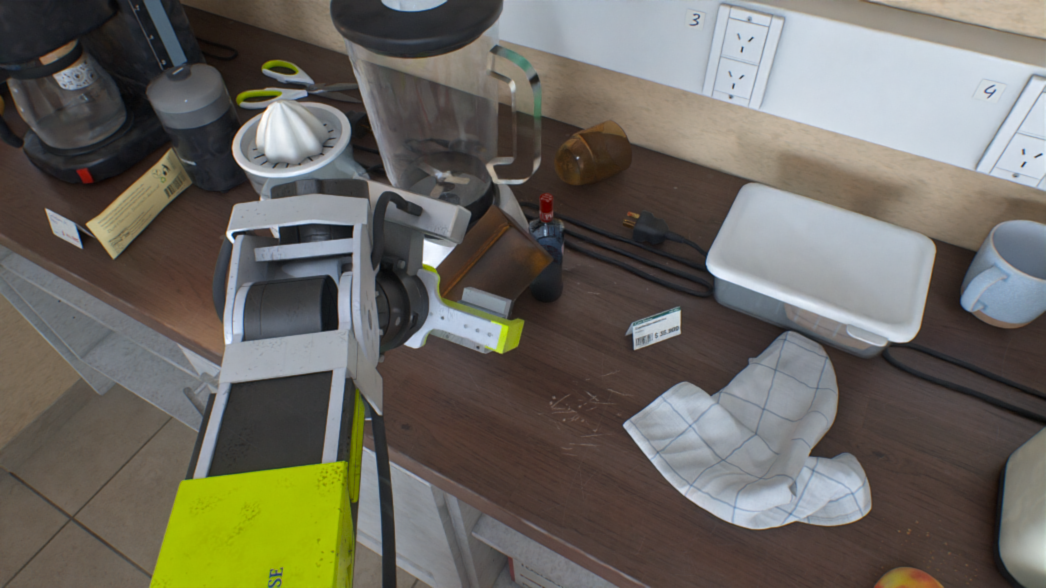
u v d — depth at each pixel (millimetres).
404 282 475
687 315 799
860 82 729
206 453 292
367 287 379
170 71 858
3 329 1518
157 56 965
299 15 1195
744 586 599
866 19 699
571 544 626
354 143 1029
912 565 607
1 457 1618
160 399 1592
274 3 1206
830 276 735
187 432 1720
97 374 1758
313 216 390
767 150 913
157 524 1564
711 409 692
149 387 1614
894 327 685
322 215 392
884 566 607
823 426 657
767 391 710
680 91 917
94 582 1481
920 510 640
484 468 678
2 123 891
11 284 1456
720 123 921
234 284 358
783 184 937
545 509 649
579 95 1008
